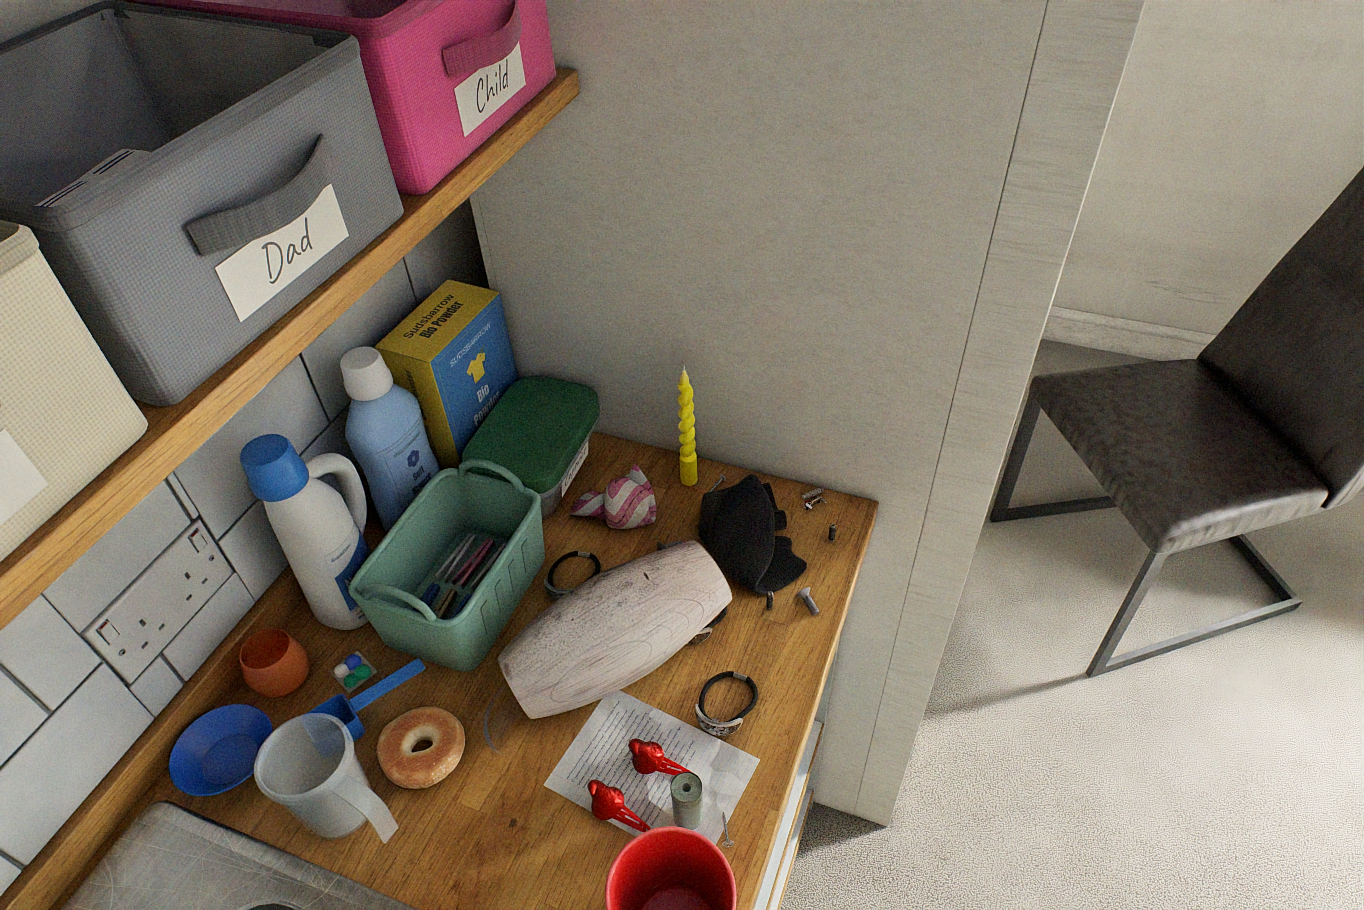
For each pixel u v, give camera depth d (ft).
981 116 2.541
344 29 2.058
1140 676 6.431
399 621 3.080
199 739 3.024
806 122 2.741
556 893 2.681
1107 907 5.357
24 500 1.514
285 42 2.047
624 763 2.962
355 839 2.816
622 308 3.534
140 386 1.738
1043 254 2.752
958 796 5.861
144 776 2.927
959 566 3.838
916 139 2.653
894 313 3.092
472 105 2.434
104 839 2.833
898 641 4.357
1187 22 6.916
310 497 2.956
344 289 2.098
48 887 2.677
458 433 3.673
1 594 1.489
